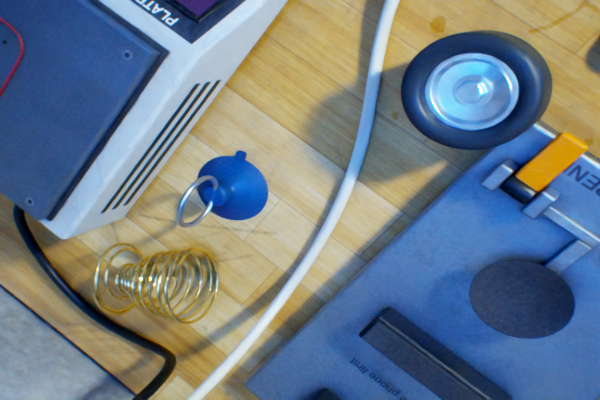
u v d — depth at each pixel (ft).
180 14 1.281
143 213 1.646
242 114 1.482
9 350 1.762
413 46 1.314
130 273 1.544
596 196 1.210
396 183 1.399
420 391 1.436
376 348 1.377
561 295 1.222
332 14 1.354
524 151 1.233
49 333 1.855
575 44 1.215
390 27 1.303
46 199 1.434
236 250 1.580
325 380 1.513
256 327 1.490
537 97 1.117
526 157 1.234
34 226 1.779
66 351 1.836
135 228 1.667
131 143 1.369
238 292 1.608
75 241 1.744
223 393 1.702
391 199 1.411
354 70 1.368
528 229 1.267
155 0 1.288
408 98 1.188
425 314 1.386
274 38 1.411
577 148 1.165
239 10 1.281
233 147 1.512
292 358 1.529
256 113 1.470
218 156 1.531
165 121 1.378
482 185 1.226
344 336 1.466
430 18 1.290
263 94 1.452
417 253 1.357
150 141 1.402
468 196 1.290
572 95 1.238
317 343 1.495
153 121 1.344
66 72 1.332
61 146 1.384
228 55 1.347
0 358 1.734
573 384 1.315
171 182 1.594
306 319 1.561
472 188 1.284
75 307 1.803
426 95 1.193
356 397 1.496
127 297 1.608
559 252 1.258
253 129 1.482
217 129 1.514
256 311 1.604
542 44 1.234
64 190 1.434
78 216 1.466
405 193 1.397
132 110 1.346
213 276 1.622
